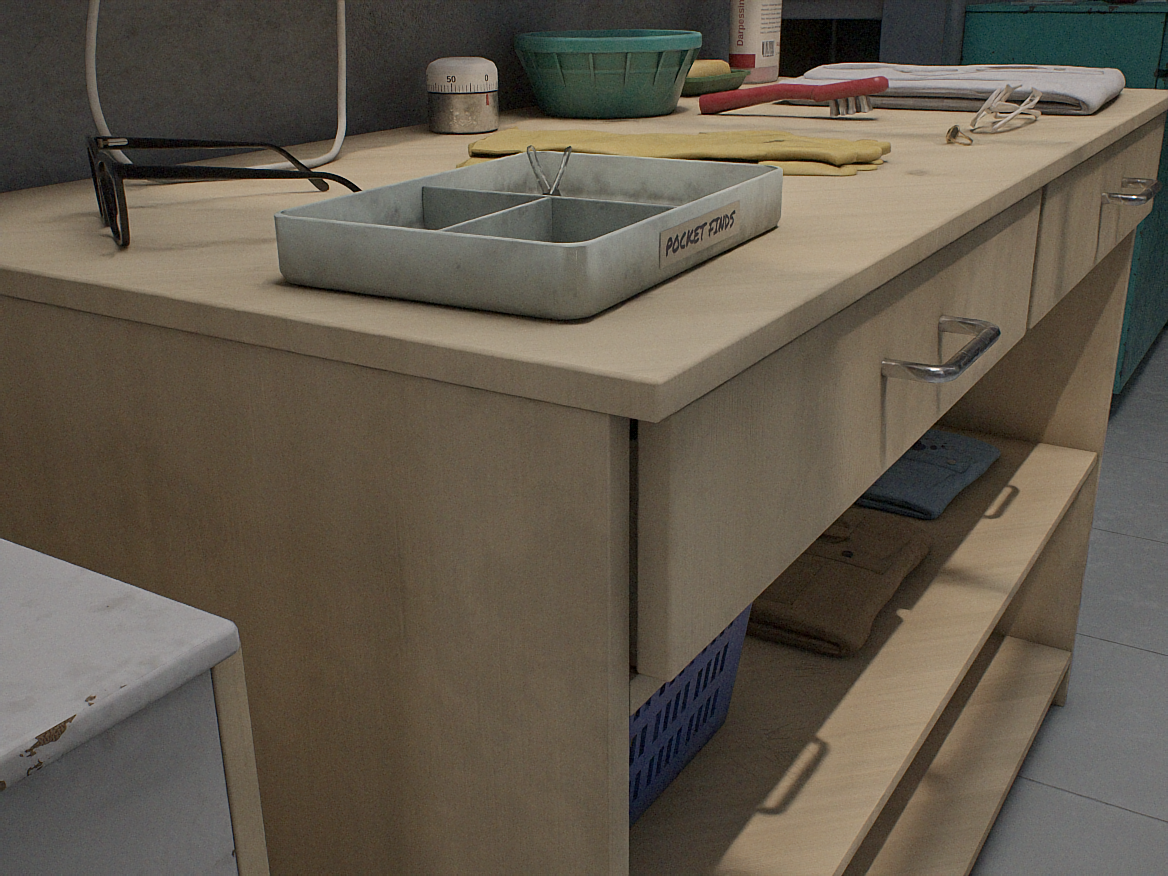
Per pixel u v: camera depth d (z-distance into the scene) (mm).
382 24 1082
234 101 957
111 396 588
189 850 414
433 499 494
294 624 566
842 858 830
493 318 493
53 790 362
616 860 507
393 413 491
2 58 790
